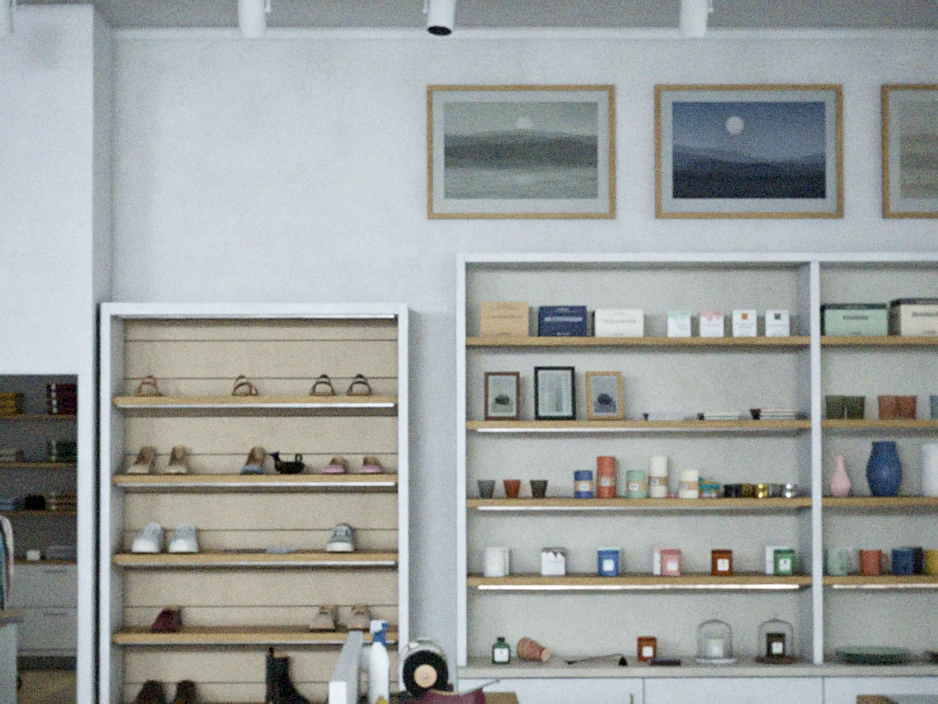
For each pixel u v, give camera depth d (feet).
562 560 25.186
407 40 25.761
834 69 25.830
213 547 25.448
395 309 24.418
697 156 25.695
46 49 24.208
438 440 25.600
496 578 24.601
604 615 25.519
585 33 25.761
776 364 25.656
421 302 25.654
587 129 25.685
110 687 24.359
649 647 24.874
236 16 25.055
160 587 25.422
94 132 24.330
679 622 25.531
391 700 20.046
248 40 25.731
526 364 25.609
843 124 25.809
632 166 25.751
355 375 25.546
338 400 24.536
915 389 25.672
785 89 25.714
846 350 25.675
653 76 25.793
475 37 25.739
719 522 25.580
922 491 24.980
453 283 25.668
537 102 25.687
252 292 25.626
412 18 25.214
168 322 25.532
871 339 24.762
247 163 25.679
